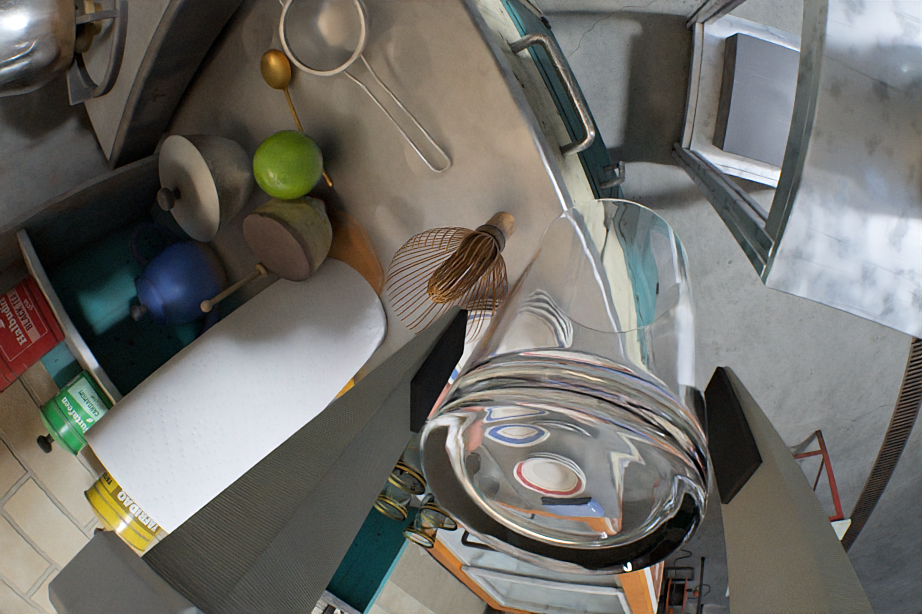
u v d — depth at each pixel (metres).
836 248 0.212
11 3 0.099
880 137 0.144
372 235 0.334
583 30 0.757
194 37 0.226
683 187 0.876
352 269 0.365
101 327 0.418
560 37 0.792
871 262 0.196
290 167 0.254
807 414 1.004
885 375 0.756
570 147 0.312
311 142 0.263
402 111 0.255
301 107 0.285
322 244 0.305
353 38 0.232
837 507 0.729
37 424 0.332
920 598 0.977
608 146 0.911
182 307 0.420
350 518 0.053
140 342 0.467
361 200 0.317
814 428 1.012
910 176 0.139
